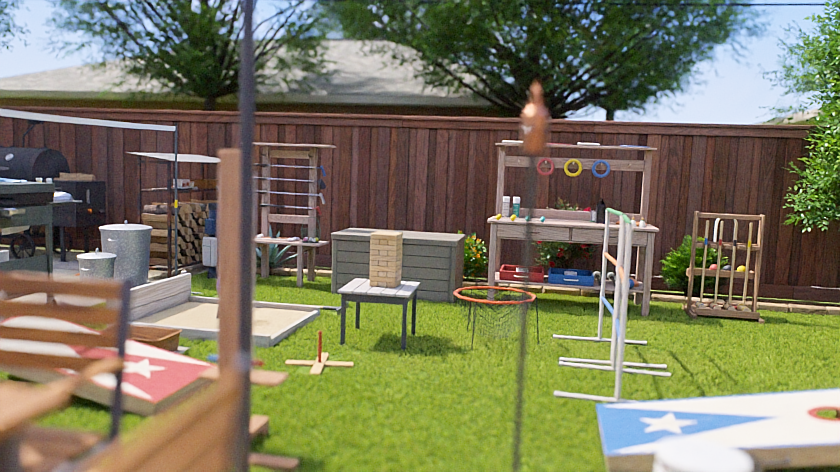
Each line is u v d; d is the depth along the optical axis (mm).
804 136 6857
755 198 7038
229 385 1141
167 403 3299
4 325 2036
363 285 4733
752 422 2901
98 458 1878
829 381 4169
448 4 10435
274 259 7430
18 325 2028
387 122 7701
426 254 6150
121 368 1963
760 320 5775
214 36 13302
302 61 15130
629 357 4522
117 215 8527
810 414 2901
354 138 7834
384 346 4623
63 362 1998
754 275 6018
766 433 2772
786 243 7004
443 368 4151
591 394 3787
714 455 1972
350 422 3191
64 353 2000
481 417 3321
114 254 6122
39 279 2027
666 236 7235
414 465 2787
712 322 5767
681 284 6695
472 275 6945
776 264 7044
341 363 4128
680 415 3089
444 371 4065
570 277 6024
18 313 2031
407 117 7626
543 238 5978
